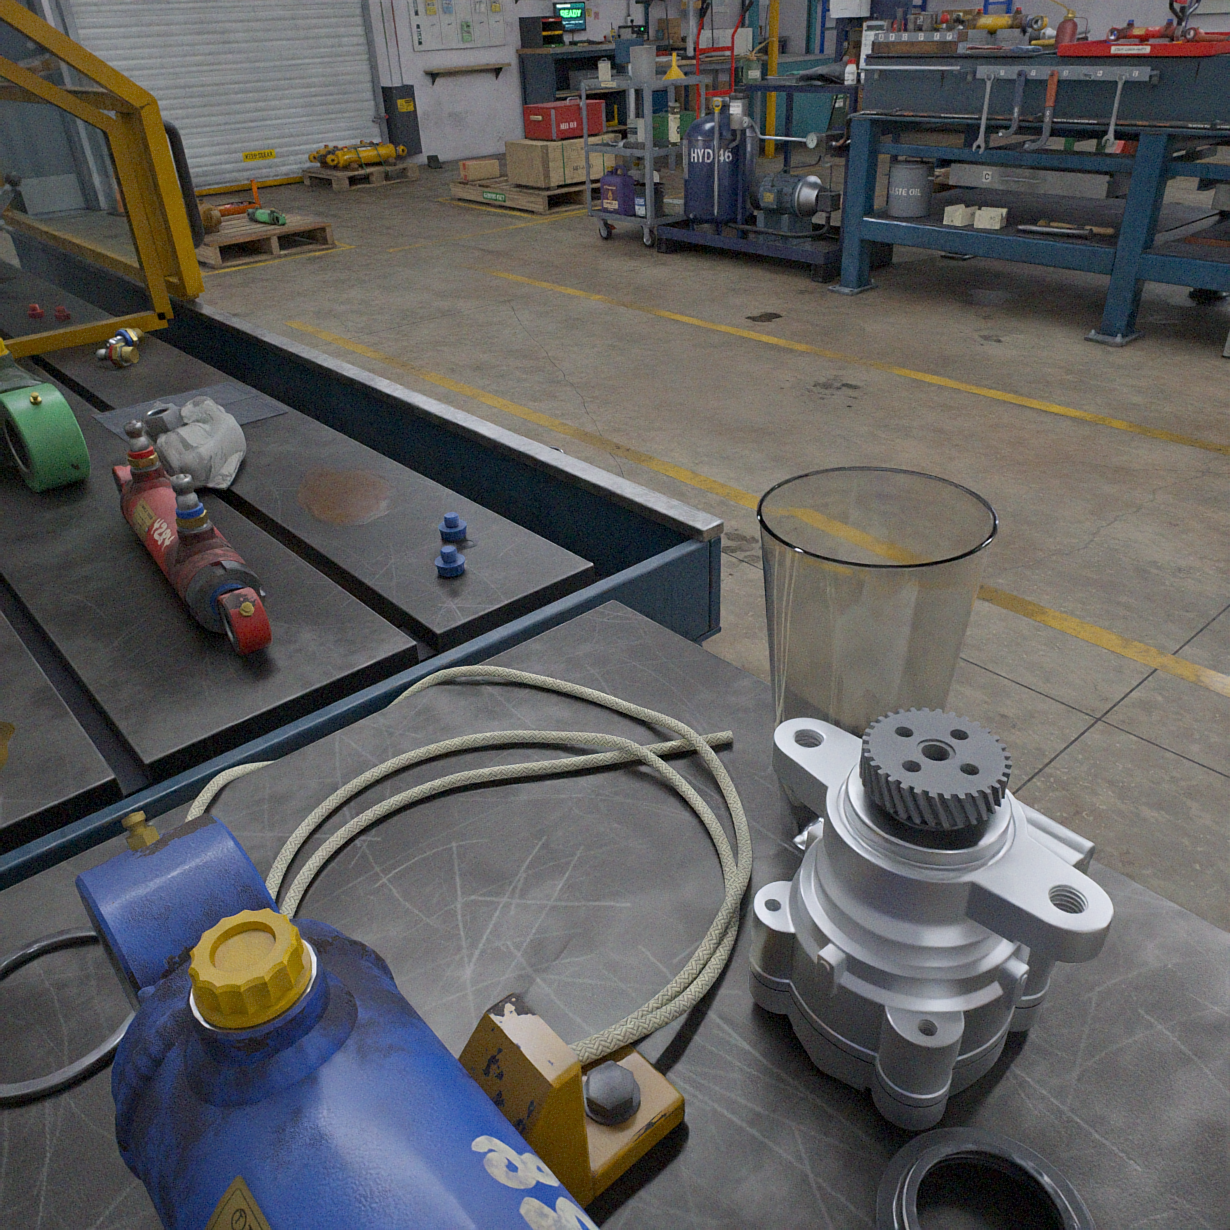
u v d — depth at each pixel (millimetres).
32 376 960
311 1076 223
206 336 1460
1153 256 3750
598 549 894
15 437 935
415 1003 360
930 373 3723
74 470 921
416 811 448
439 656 648
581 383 3793
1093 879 397
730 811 439
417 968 374
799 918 322
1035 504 2737
